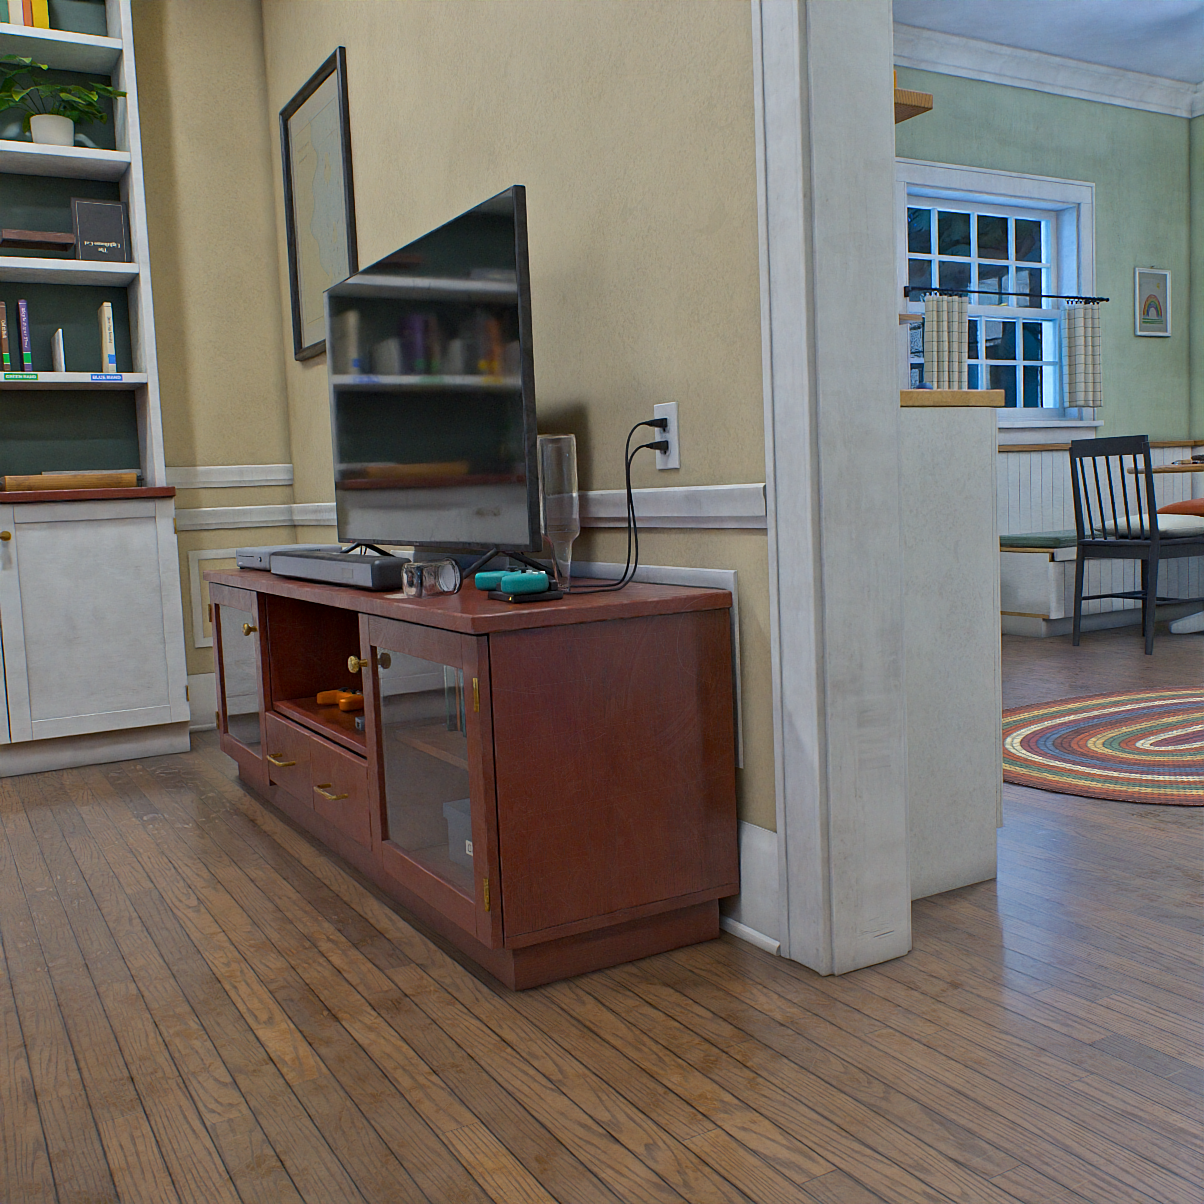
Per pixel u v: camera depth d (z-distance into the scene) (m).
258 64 4.062
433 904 1.974
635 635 1.866
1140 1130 1.363
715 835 1.963
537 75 2.418
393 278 2.623
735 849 1.984
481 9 2.613
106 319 3.659
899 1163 1.319
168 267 3.956
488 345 2.231
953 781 2.171
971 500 2.155
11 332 3.727
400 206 3.113
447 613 1.793
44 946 2.097
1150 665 4.563
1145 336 6.399
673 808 1.919
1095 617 5.630
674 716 1.910
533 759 1.789
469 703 1.774
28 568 3.442
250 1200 1.302
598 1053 1.608
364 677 2.189
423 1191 1.305
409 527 2.661
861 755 1.825
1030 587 5.490
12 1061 1.660
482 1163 1.355
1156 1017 1.642
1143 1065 1.511
